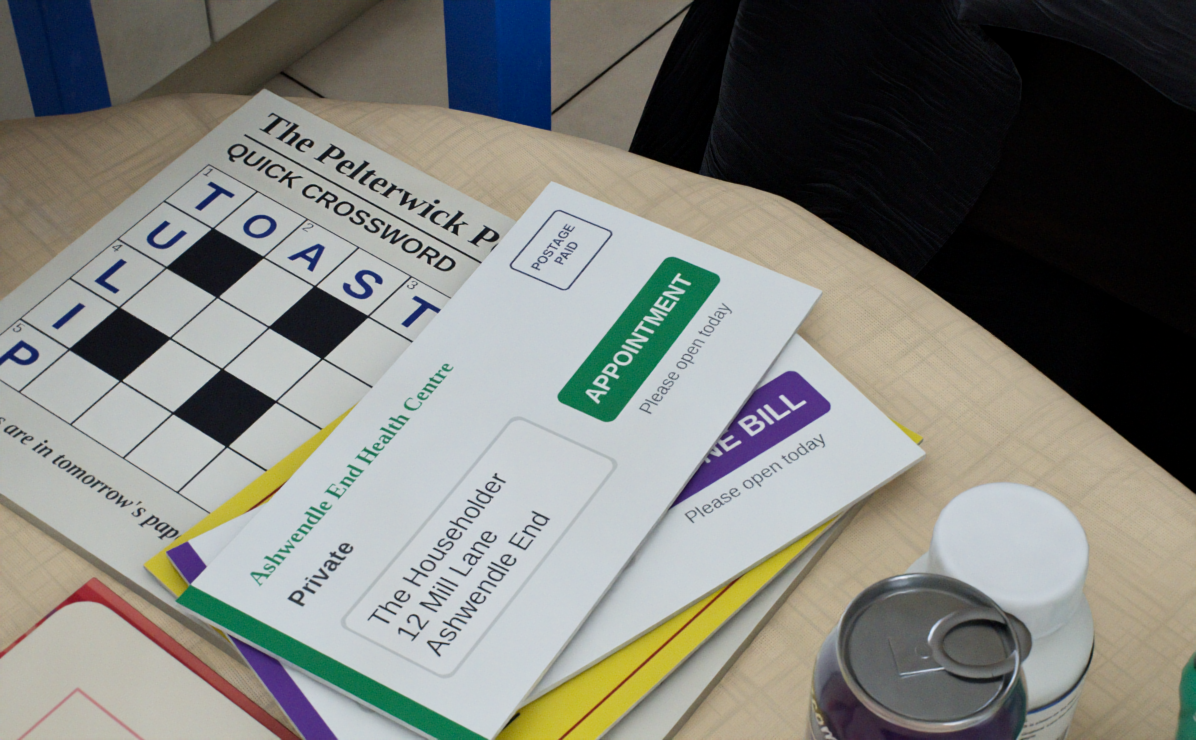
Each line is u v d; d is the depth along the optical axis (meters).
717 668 0.680
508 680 0.660
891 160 1.016
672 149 1.092
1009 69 0.942
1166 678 0.684
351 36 2.075
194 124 0.850
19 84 1.700
